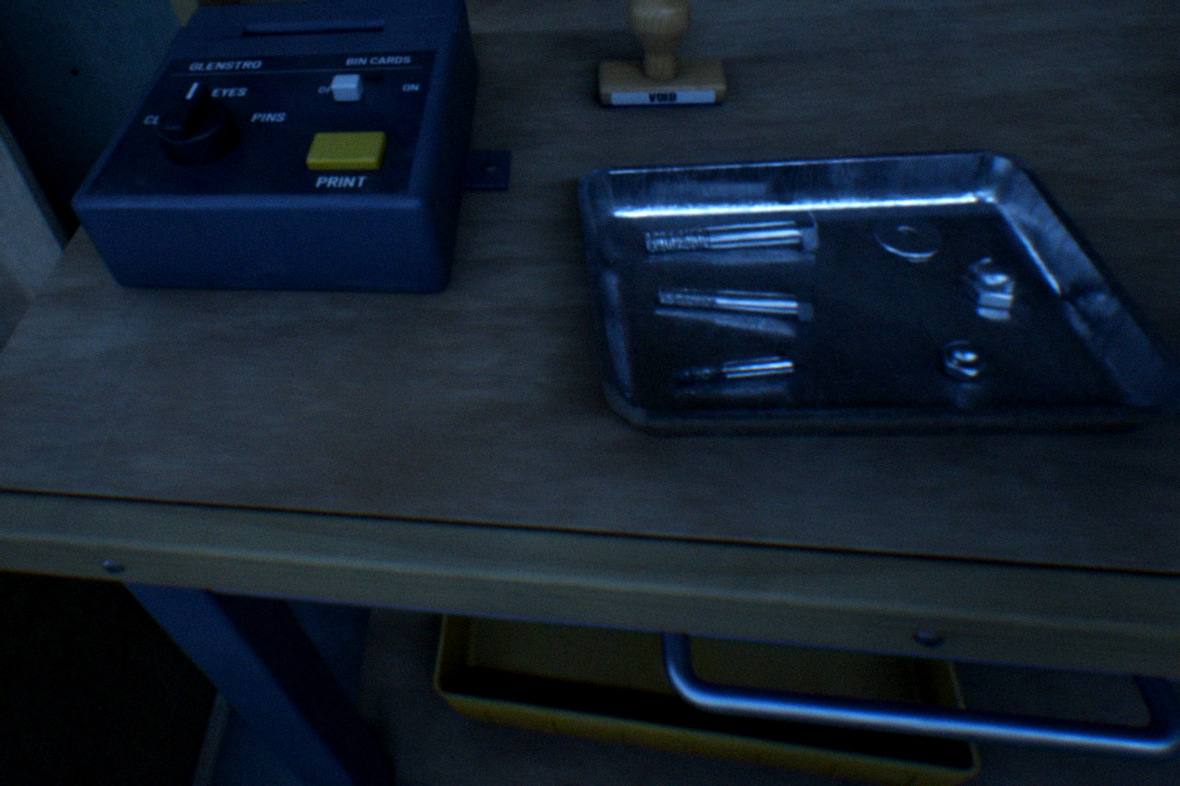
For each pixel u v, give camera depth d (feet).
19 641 1.954
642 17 1.470
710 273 1.250
